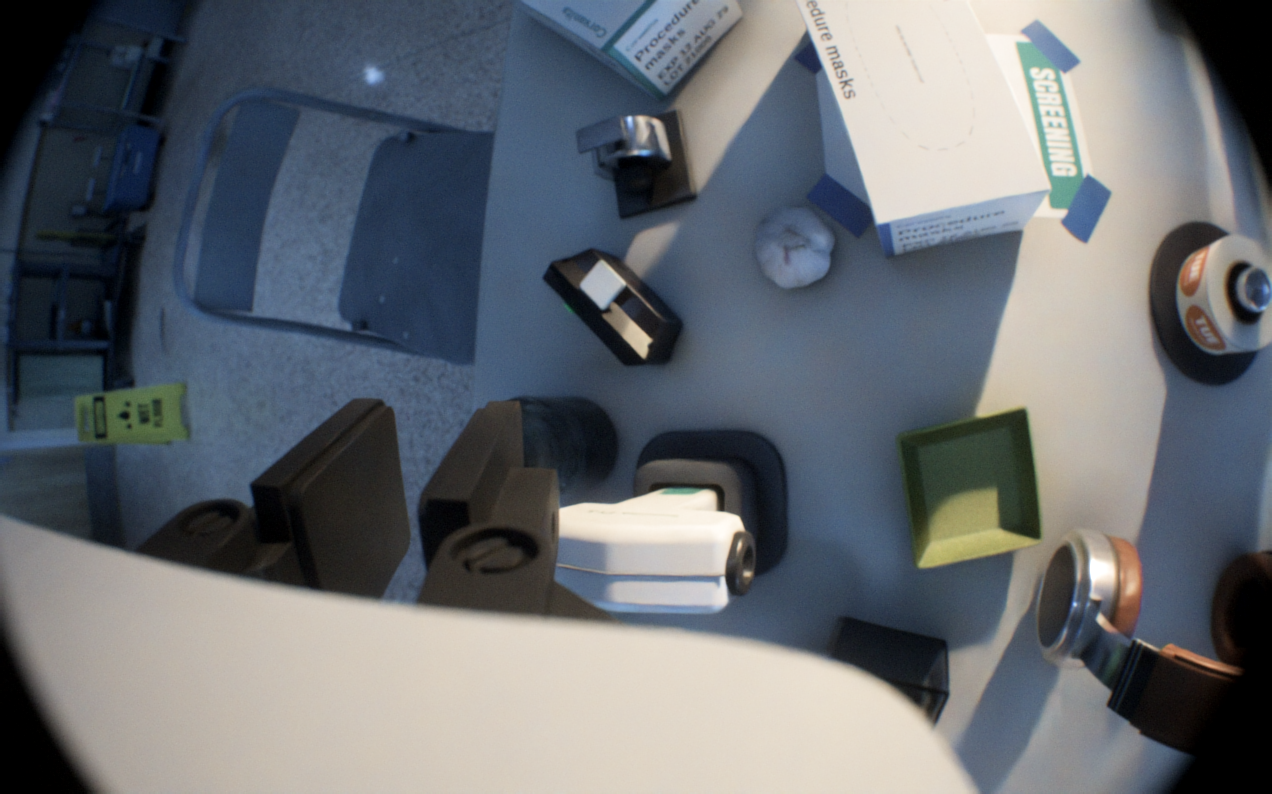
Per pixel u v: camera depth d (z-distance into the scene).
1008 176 0.242
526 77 0.470
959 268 0.330
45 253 2.194
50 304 2.507
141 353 2.686
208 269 0.787
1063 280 0.298
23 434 2.356
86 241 2.500
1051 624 0.256
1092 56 0.267
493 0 1.421
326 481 0.076
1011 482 0.314
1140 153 0.261
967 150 0.250
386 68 1.617
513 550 0.062
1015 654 0.312
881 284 0.354
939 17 0.248
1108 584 0.219
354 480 0.086
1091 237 0.287
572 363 0.454
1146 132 0.256
